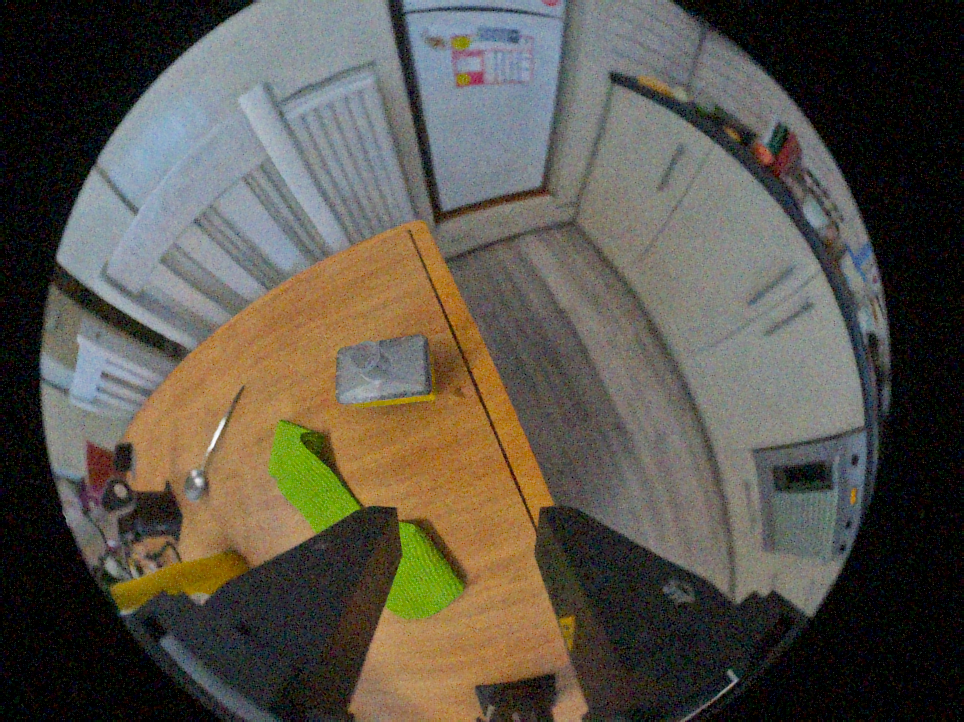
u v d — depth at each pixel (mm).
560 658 136
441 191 894
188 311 613
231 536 188
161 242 141
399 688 126
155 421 244
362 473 211
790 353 338
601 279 1111
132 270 120
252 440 225
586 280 1113
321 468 201
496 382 233
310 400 234
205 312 293
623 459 867
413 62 354
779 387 405
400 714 103
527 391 977
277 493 206
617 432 901
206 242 204
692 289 706
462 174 845
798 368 311
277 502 203
